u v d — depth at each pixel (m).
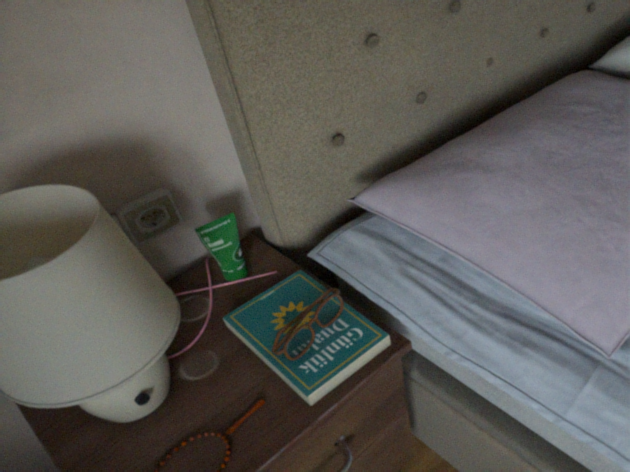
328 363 0.785
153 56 0.805
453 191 0.910
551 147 0.965
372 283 0.919
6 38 0.671
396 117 1.078
